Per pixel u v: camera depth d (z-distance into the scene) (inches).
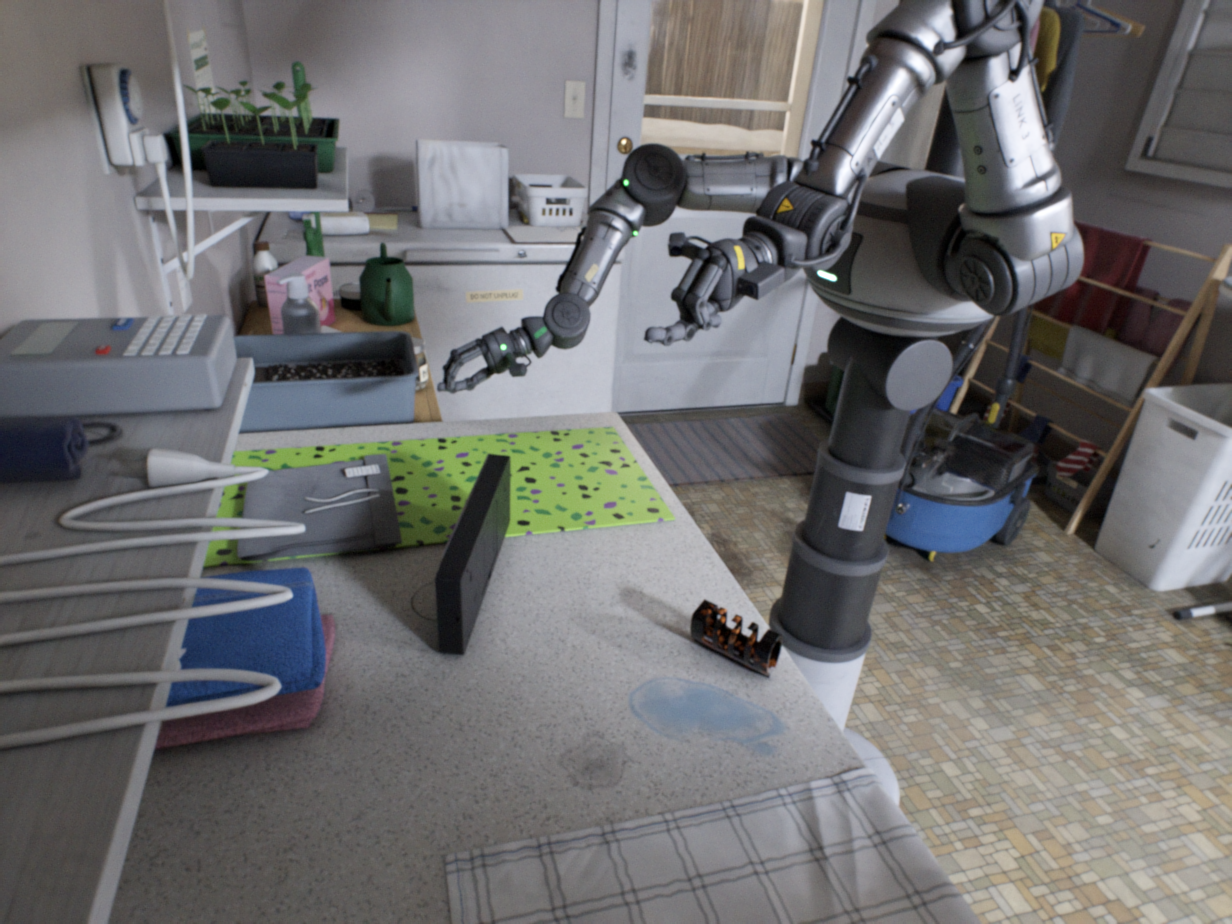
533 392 98.73
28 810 11.87
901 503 92.14
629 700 26.88
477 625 29.90
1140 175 107.54
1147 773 69.38
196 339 24.64
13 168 26.77
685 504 105.86
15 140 27.11
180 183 44.65
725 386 133.65
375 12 94.59
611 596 32.00
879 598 89.82
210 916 19.56
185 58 56.50
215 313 59.87
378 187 103.92
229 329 26.66
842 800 23.78
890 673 78.79
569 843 21.93
